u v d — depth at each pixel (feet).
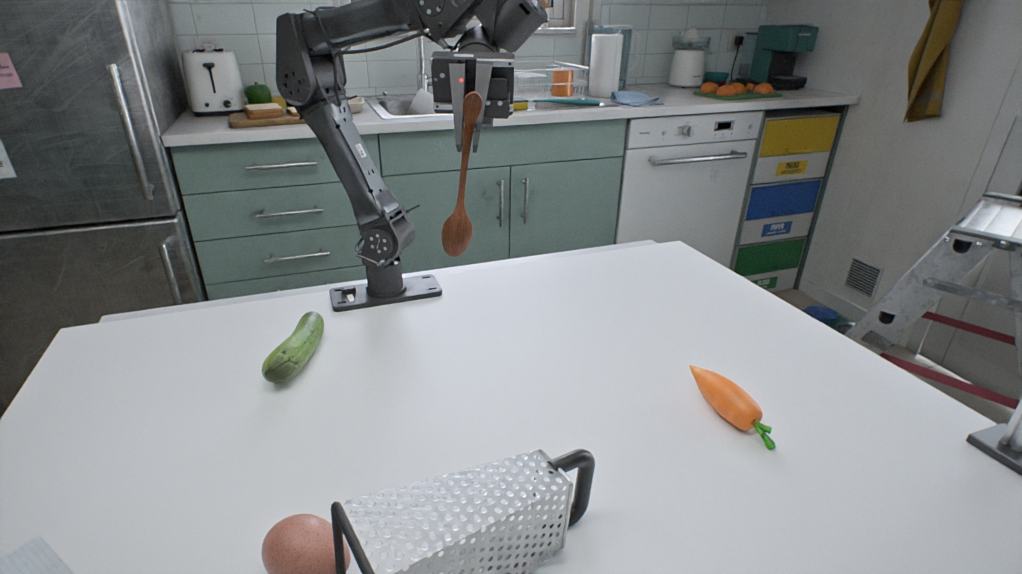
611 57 7.025
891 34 6.977
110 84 4.666
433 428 2.204
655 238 7.516
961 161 6.436
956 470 2.008
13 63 4.409
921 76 6.429
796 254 8.567
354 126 2.893
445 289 3.290
